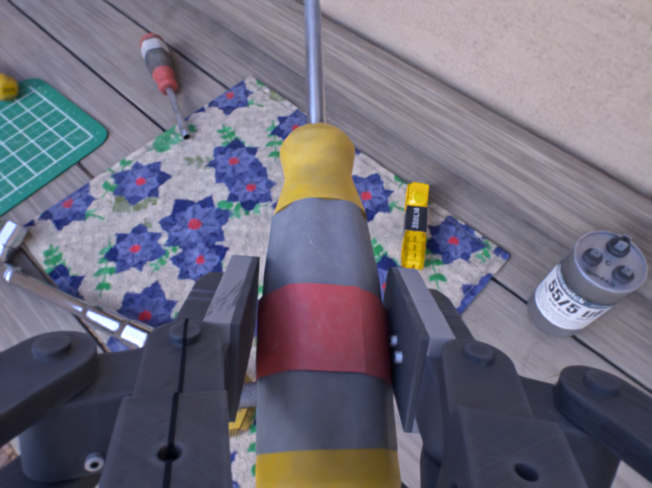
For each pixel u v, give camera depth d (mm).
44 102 590
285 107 576
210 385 65
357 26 530
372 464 89
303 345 96
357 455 88
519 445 53
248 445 375
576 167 409
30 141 555
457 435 57
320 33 162
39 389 61
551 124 433
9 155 544
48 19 686
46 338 70
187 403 54
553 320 400
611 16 339
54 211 500
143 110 585
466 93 481
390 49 517
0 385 61
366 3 498
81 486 72
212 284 107
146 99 594
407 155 537
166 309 438
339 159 129
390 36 504
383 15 492
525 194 462
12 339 430
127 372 74
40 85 607
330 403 92
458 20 432
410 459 372
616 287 336
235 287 98
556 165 413
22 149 549
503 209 495
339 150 130
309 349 96
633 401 71
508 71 429
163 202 503
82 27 675
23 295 453
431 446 82
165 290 449
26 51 648
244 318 92
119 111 583
